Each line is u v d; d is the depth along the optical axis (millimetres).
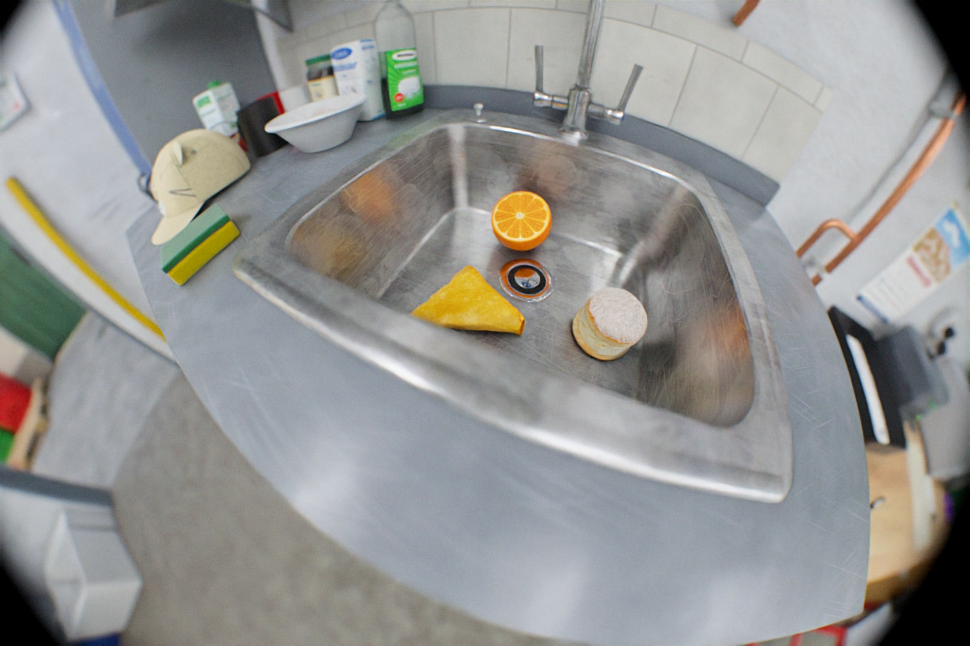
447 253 429
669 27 193
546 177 393
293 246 212
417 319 152
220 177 275
